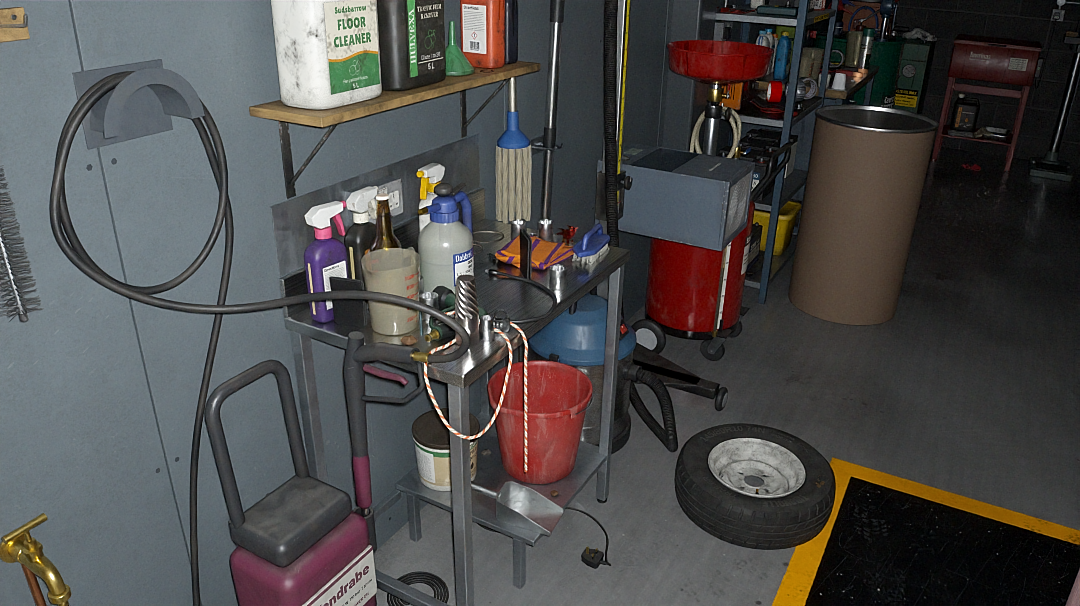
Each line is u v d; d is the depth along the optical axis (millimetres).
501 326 1636
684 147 3387
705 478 2302
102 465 1377
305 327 1661
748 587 2104
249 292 1592
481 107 2049
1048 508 2402
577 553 2214
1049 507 2406
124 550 1457
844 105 3606
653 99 3226
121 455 1408
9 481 1229
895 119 3538
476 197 2215
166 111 1319
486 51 1888
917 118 3474
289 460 1810
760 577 2138
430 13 1640
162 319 1423
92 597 1414
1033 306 3765
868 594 2081
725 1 3664
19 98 1115
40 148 1159
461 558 1689
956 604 2047
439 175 1901
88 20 1177
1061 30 5940
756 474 2428
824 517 2245
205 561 1646
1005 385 3082
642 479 2521
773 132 4027
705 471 2340
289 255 1662
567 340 2383
